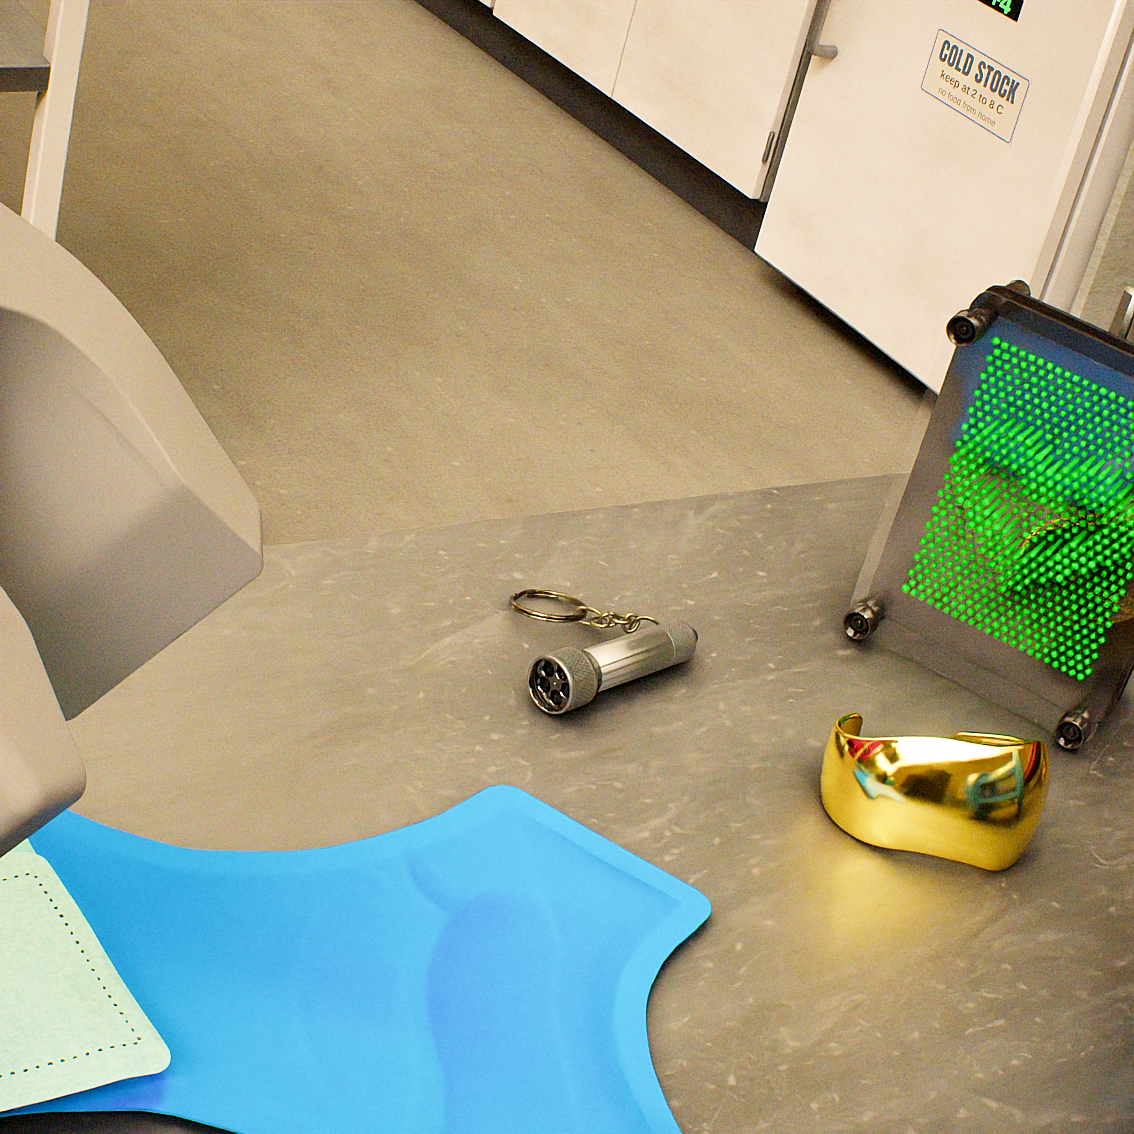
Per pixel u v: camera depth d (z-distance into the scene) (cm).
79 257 243.6
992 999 56.1
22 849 50.5
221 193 269.0
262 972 49.8
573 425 234.9
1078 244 240.2
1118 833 64.4
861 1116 51.1
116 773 56.0
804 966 55.7
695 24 286.7
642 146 311.6
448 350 244.0
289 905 52.4
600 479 225.5
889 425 254.3
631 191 303.0
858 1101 51.5
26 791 29.2
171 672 60.5
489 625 66.6
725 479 232.1
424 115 311.3
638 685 65.6
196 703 59.5
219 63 312.1
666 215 297.8
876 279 260.1
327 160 287.0
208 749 57.9
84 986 46.8
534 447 228.3
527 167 301.8
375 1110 47.0
